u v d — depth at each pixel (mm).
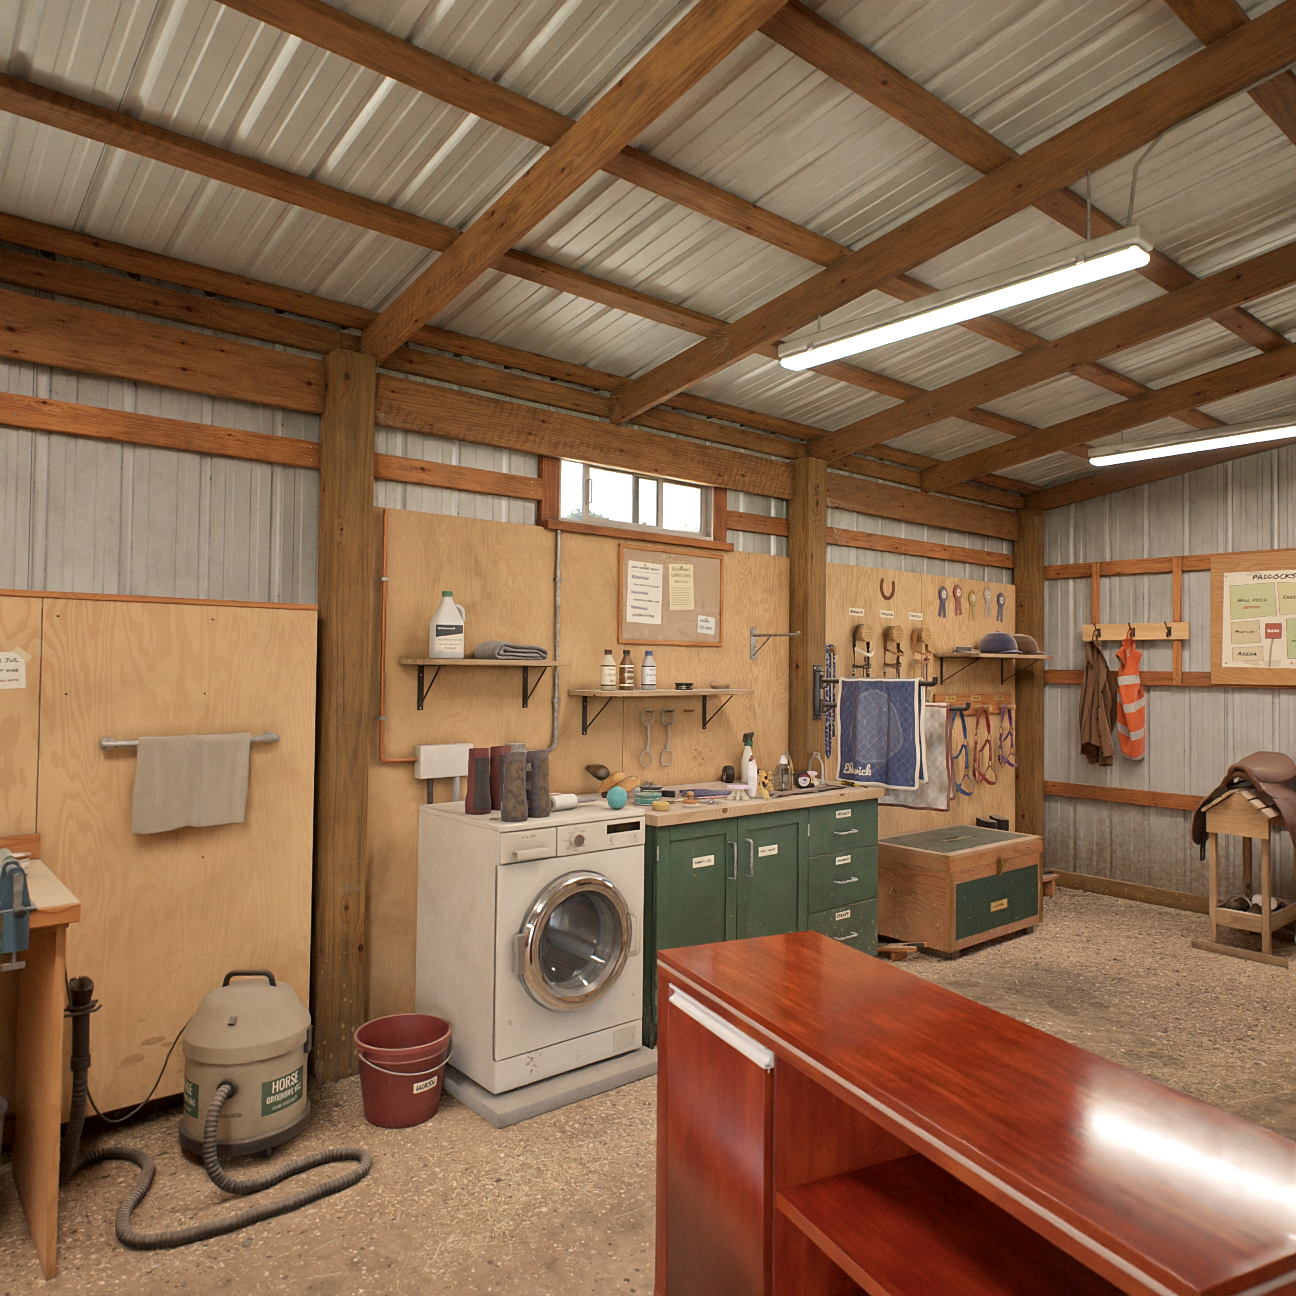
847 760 4580
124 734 2777
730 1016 1740
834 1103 1694
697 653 4424
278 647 3064
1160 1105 1326
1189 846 5631
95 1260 2224
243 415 3178
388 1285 2143
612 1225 2380
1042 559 6279
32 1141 2335
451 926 3189
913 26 2234
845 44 2222
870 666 5152
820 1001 1719
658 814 3464
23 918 2076
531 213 2550
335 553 3189
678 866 3527
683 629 4358
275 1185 2546
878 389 4334
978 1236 1514
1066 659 6206
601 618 4063
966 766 5746
